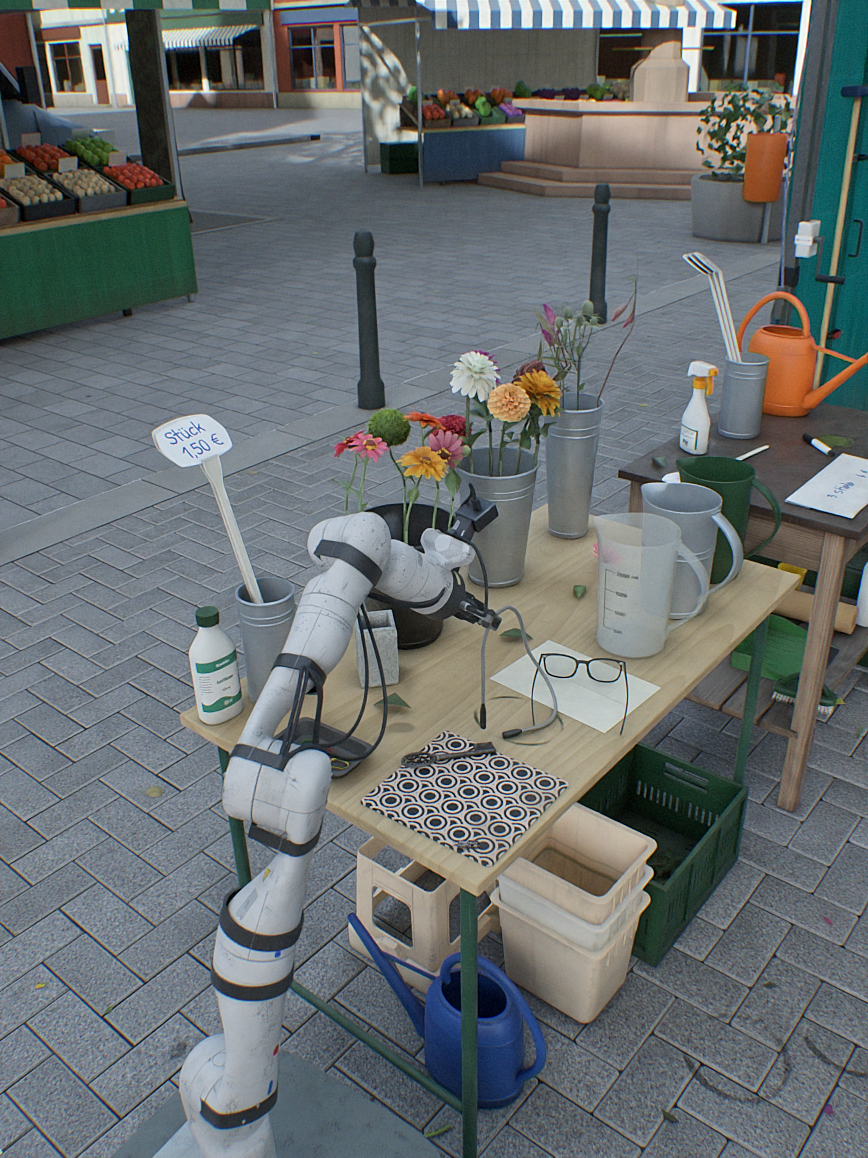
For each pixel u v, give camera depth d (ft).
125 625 11.127
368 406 17.560
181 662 10.429
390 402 17.948
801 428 8.665
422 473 5.257
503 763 4.988
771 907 7.288
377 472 14.990
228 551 12.728
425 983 6.625
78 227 22.410
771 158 29.595
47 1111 5.948
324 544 3.993
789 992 6.613
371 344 17.132
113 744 9.212
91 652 10.638
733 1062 6.163
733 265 28.567
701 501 6.234
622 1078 6.087
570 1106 5.931
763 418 8.912
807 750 7.941
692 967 6.827
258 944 3.593
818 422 8.796
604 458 15.308
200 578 12.088
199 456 5.070
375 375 17.406
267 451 15.881
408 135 52.970
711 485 6.274
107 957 7.000
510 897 6.339
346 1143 4.740
